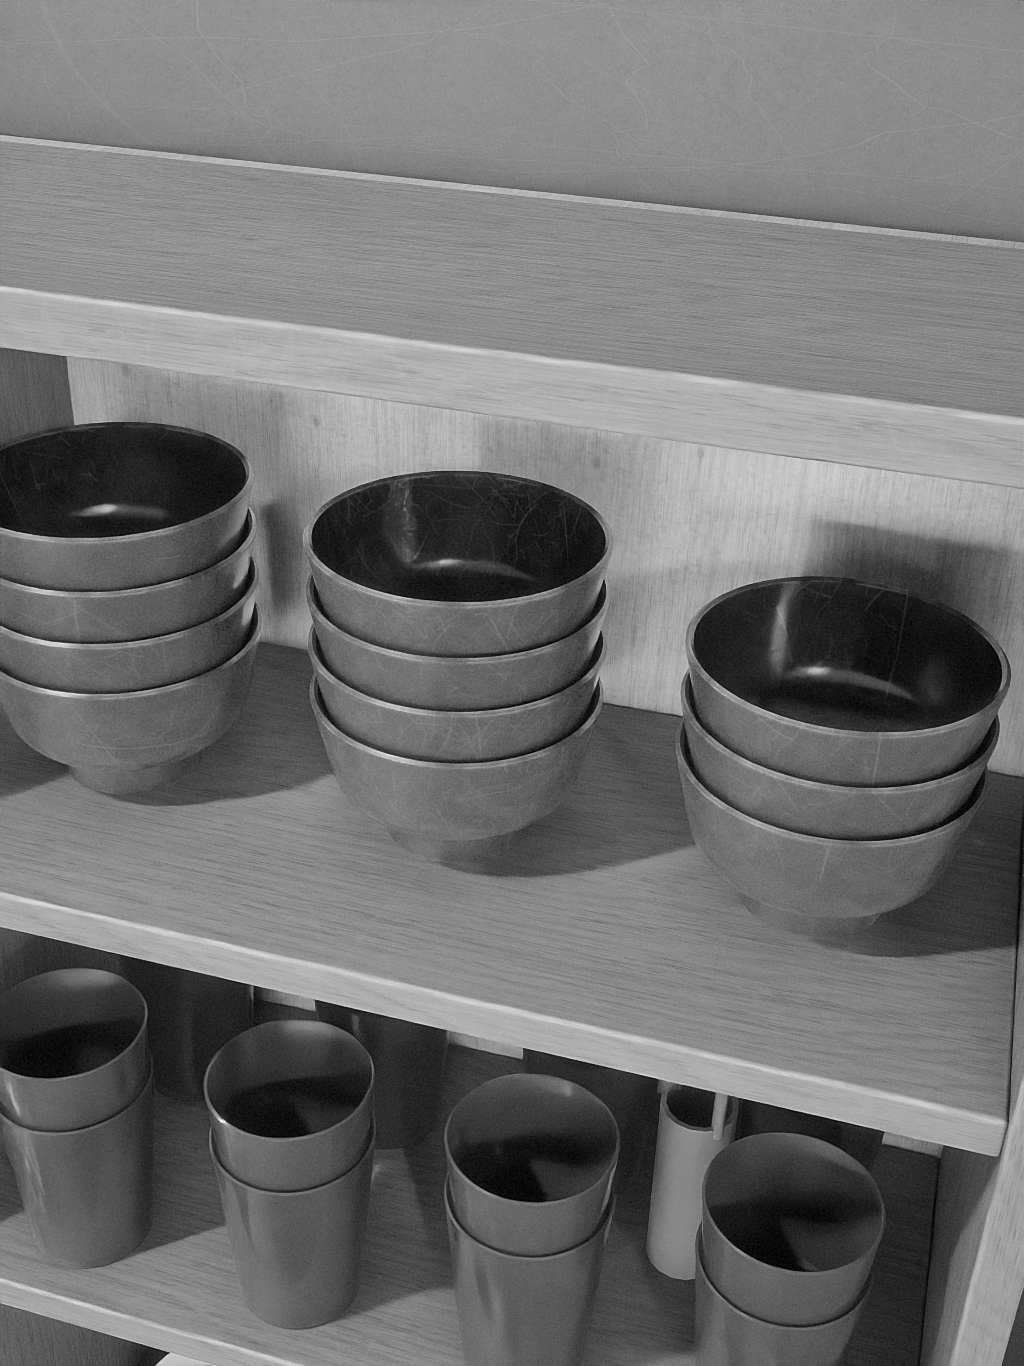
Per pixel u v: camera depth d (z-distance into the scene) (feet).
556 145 2.210
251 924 2.067
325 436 2.465
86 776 2.303
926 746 1.828
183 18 2.272
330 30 2.222
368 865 2.178
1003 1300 1.924
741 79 2.100
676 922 2.095
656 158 2.180
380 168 2.297
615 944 2.054
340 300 1.788
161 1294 2.523
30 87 2.389
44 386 2.478
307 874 2.158
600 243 2.007
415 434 2.419
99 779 2.294
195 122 2.342
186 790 2.315
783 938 2.074
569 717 2.051
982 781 2.001
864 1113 1.866
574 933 2.070
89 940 2.097
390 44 2.208
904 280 1.912
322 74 2.255
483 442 2.394
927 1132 1.853
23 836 2.211
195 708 2.183
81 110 2.384
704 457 2.306
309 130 2.299
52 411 2.512
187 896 2.111
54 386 2.505
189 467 2.317
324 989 2.018
